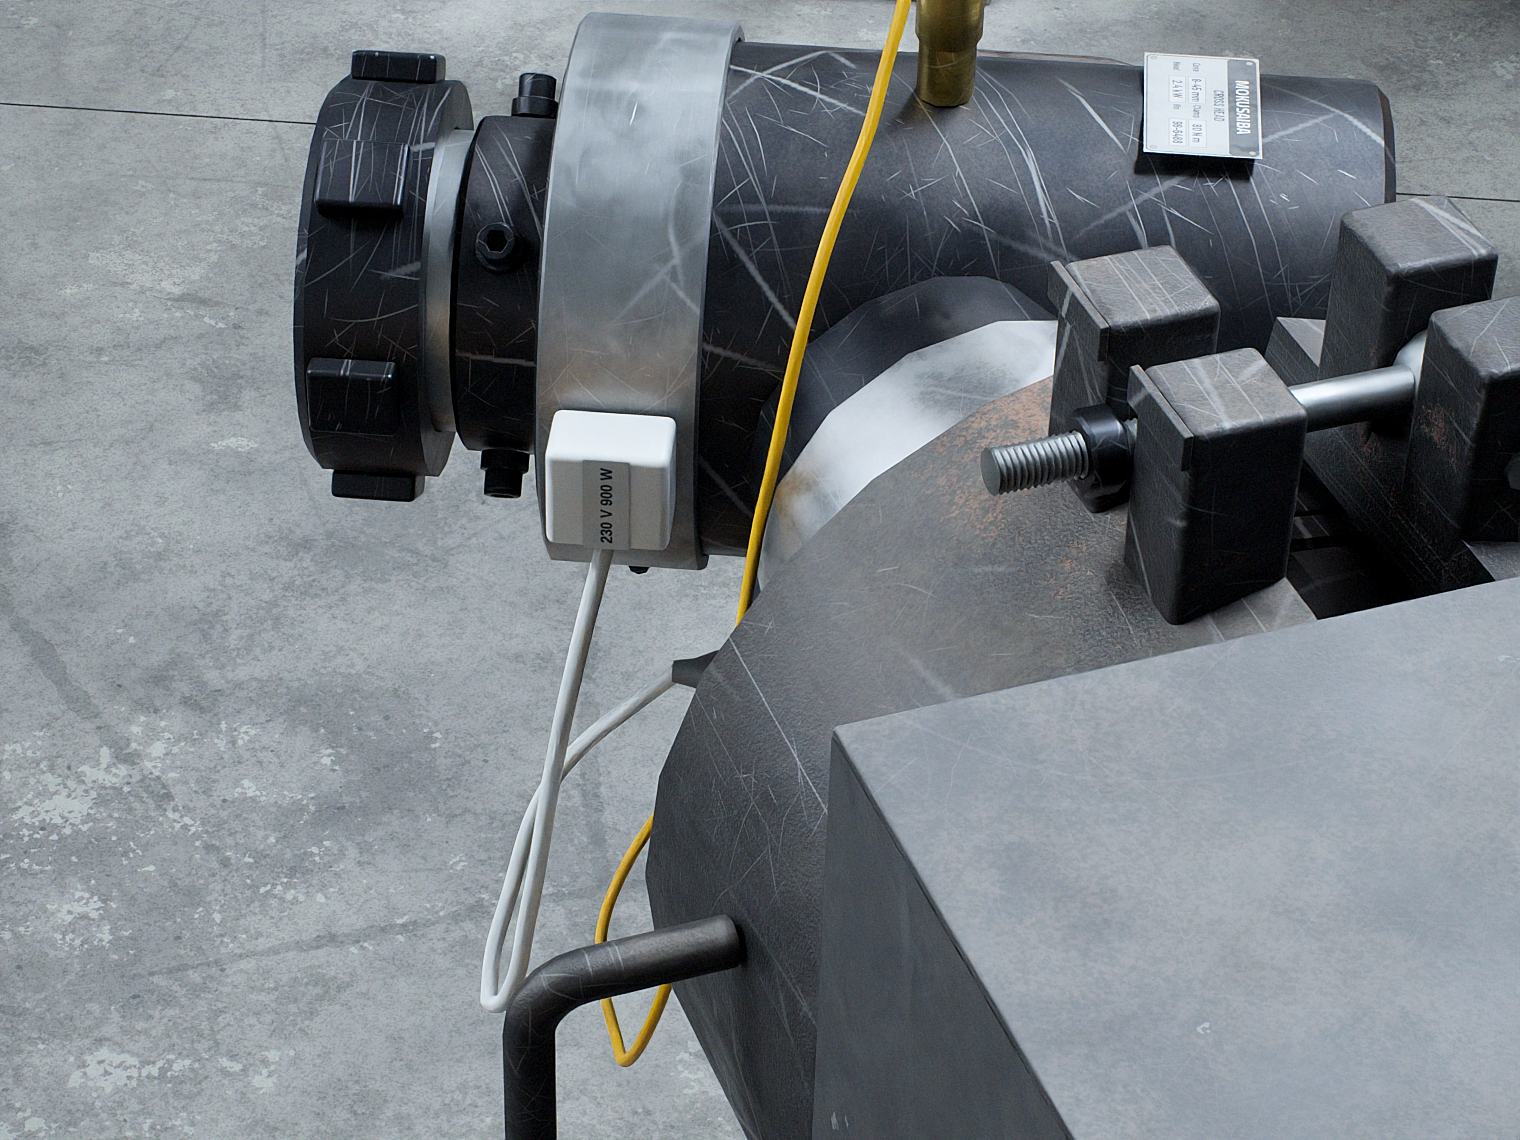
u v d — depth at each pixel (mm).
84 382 2987
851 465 1083
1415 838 735
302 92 3340
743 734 962
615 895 1262
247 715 2673
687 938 948
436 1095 2387
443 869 2552
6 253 3128
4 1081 2388
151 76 3356
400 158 1175
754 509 1173
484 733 2663
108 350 3022
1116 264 906
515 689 2702
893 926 746
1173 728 759
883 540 949
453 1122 2369
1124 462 889
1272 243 1146
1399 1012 697
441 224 1194
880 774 746
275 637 2742
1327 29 3466
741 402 1161
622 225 1149
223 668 2713
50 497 2868
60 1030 2425
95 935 2494
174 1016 2437
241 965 2475
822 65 1194
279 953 2485
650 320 1148
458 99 1234
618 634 2753
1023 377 1079
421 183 1181
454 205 1197
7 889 2527
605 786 2622
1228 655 778
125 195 3202
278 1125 2364
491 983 1301
